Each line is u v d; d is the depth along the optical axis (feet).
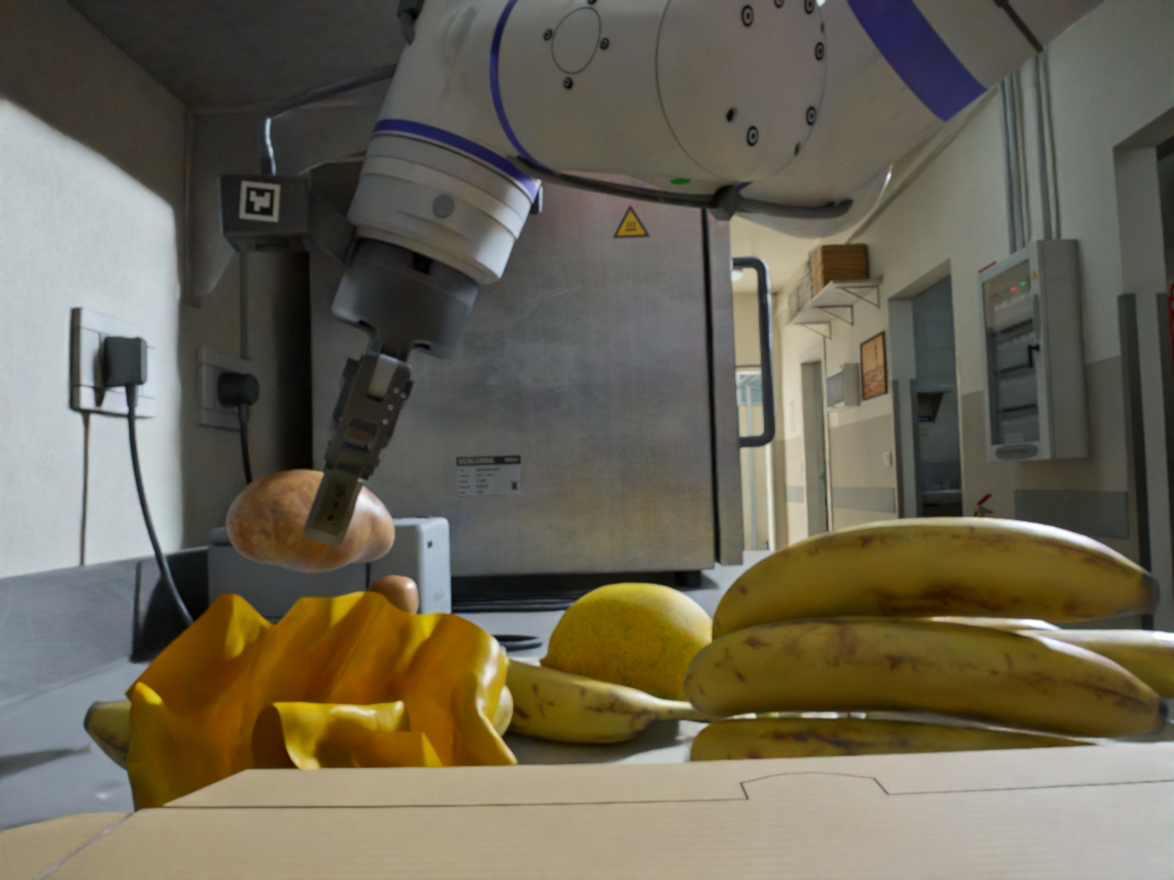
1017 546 1.031
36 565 2.103
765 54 1.270
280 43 2.543
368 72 1.692
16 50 2.068
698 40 1.209
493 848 0.604
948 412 21.401
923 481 21.231
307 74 2.745
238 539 1.559
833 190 1.732
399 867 0.576
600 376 3.552
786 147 1.363
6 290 2.024
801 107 1.367
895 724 1.035
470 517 3.546
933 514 21.311
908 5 1.495
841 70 1.579
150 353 2.625
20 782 1.319
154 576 2.416
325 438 3.581
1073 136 10.582
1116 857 0.546
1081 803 0.639
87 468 2.332
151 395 2.624
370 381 1.532
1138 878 0.515
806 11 1.316
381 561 2.528
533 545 3.532
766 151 1.328
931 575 1.071
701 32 1.206
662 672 1.498
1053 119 11.045
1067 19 1.476
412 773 0.770
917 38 1.506
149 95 2.705
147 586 2.377
